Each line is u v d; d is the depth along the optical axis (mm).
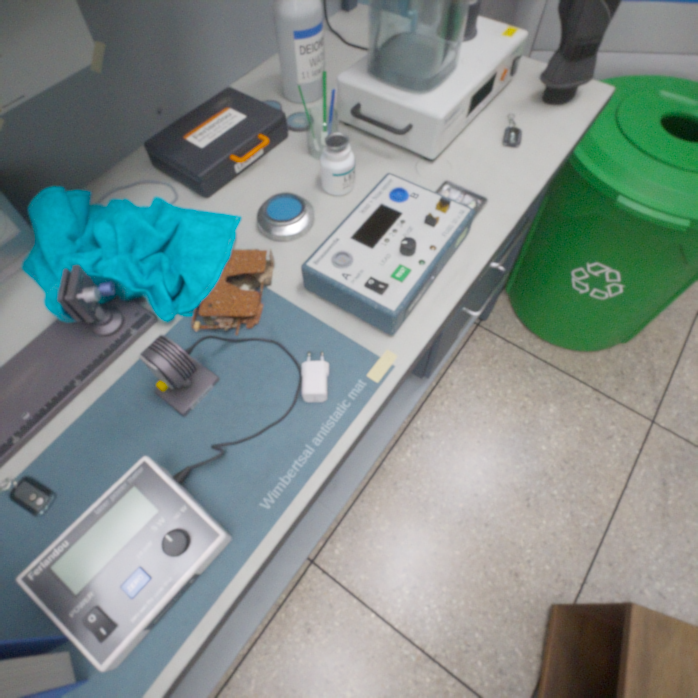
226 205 797
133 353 652
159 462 572
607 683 1114
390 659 1204
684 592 1262
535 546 1334
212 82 940
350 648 1218
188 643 475
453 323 1193
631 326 1492
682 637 836
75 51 695
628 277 1258
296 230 740
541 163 834
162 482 501
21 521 539
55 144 747
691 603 1248
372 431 1376
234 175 823
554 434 1501
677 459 1450
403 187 726
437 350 1216
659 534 1340
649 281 1254
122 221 685
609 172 1080
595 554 1319
